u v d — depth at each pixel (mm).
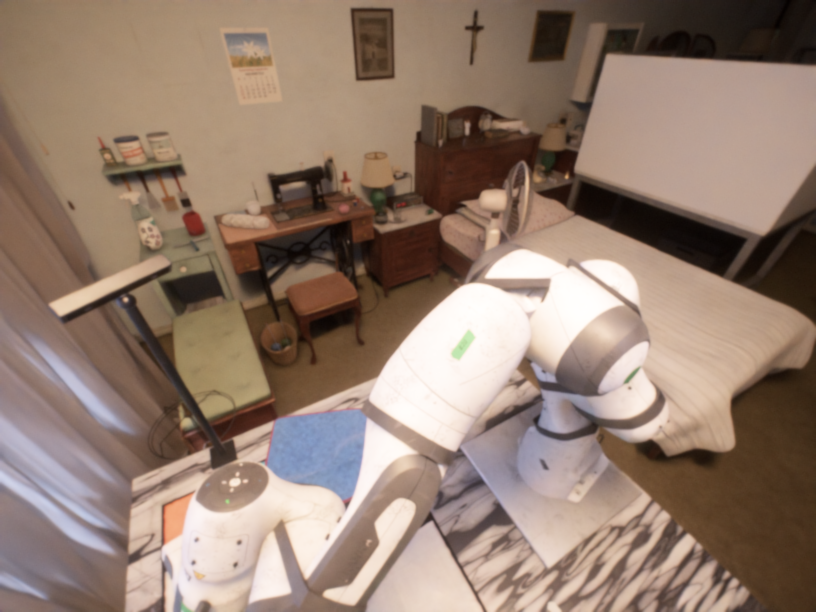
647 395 556
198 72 1838
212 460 884
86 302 533
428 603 672
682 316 1755
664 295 1892
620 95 2369
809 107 1682
